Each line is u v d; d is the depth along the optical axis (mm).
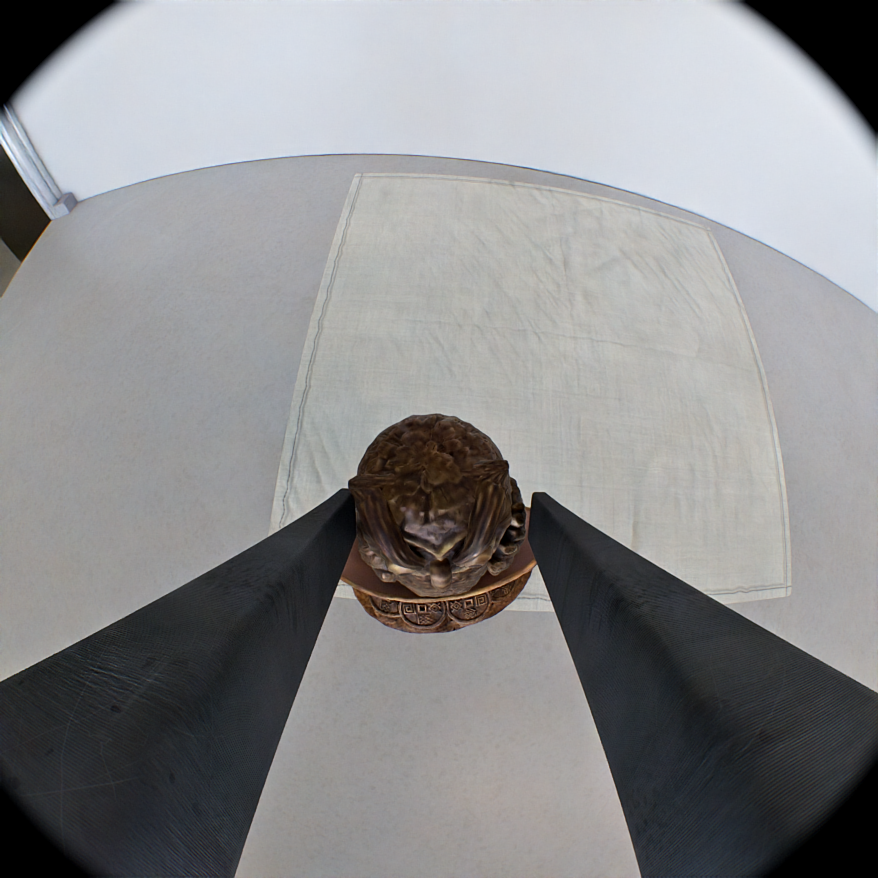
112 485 263
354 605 240
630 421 278
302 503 259
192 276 329
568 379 289
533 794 196
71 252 365
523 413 280
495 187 363
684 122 265
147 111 295
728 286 329
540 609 238
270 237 342
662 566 244
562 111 301
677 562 245
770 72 157
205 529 254
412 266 324
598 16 187
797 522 251
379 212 348
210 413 282
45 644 215
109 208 390
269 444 274
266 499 261
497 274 321
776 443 273
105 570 241
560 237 339
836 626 217
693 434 275
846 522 248
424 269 322
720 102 224
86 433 277
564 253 332
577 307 311
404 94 310
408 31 238
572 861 173
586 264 328
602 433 275
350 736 212
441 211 348
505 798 196
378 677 225
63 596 231
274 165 388
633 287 321
